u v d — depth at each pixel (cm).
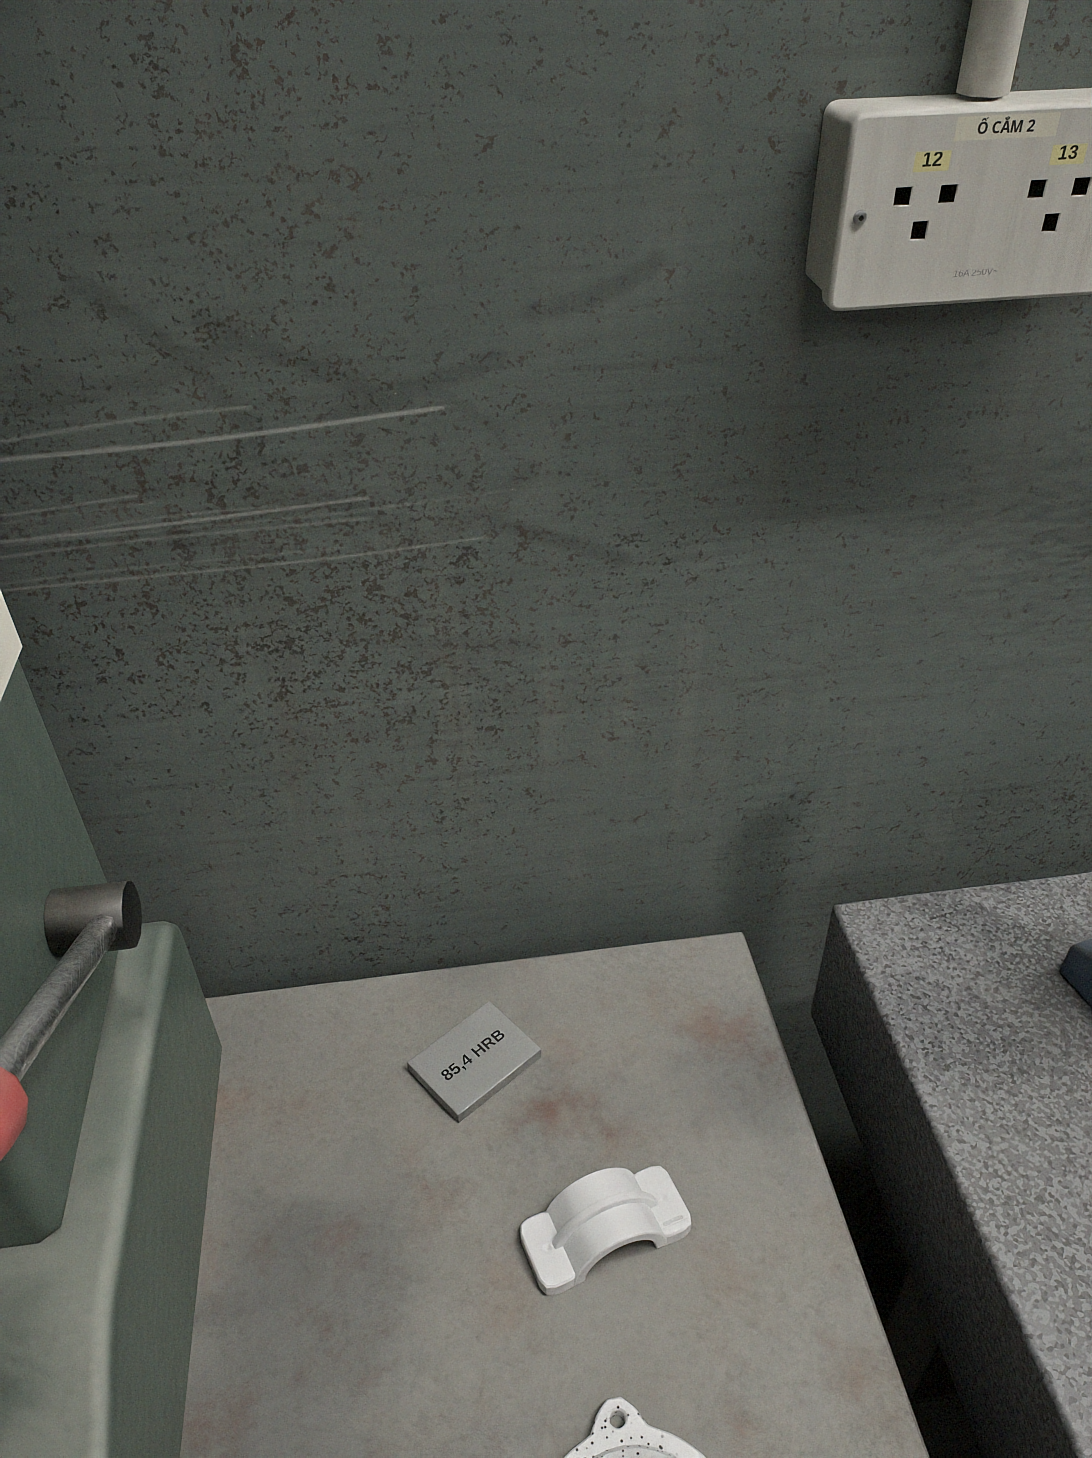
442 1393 48.7
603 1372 49.2
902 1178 54.9
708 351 48.2
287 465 48.8
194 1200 52.8
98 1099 46.9
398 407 47.8
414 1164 57.2
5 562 49.7
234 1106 60.0
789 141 43.3
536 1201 55.5
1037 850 72.6
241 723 57.1
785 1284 52.1
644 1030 63.3
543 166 42.6
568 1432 47.4
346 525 51.0
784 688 60.8
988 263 43.8
